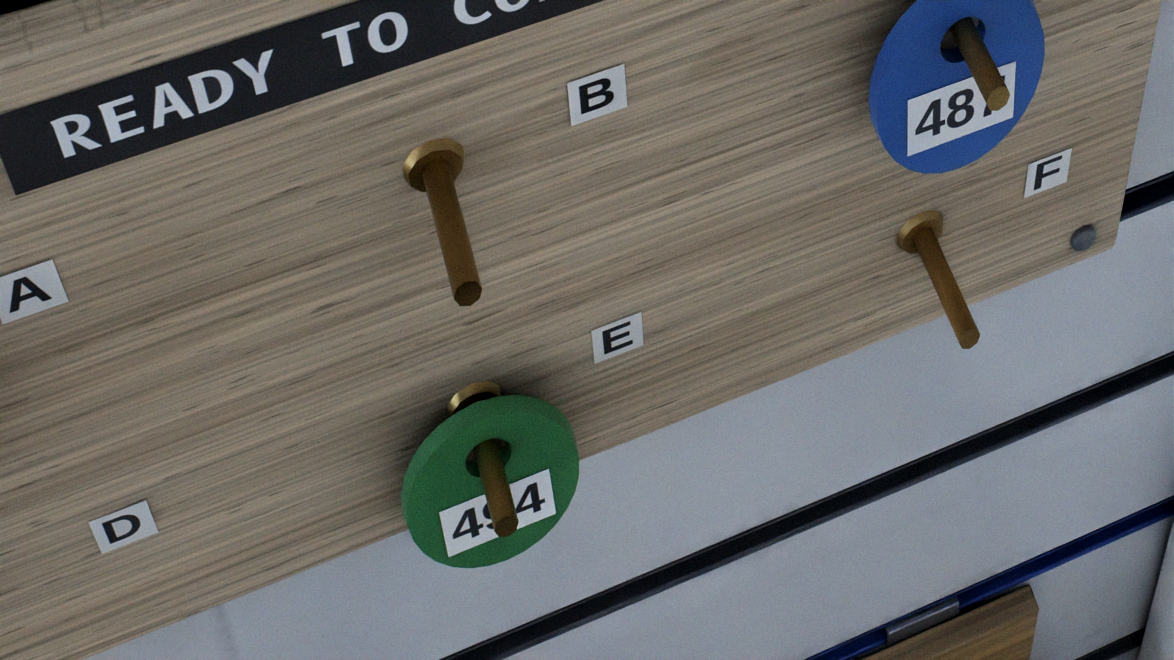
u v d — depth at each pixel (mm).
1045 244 643
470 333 547
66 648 560
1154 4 584
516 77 490
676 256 564
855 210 586
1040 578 842
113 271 474
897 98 530
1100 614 893
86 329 483
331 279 509
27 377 485
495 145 502
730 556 720
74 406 498
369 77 468
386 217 502
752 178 556
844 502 734
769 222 572
